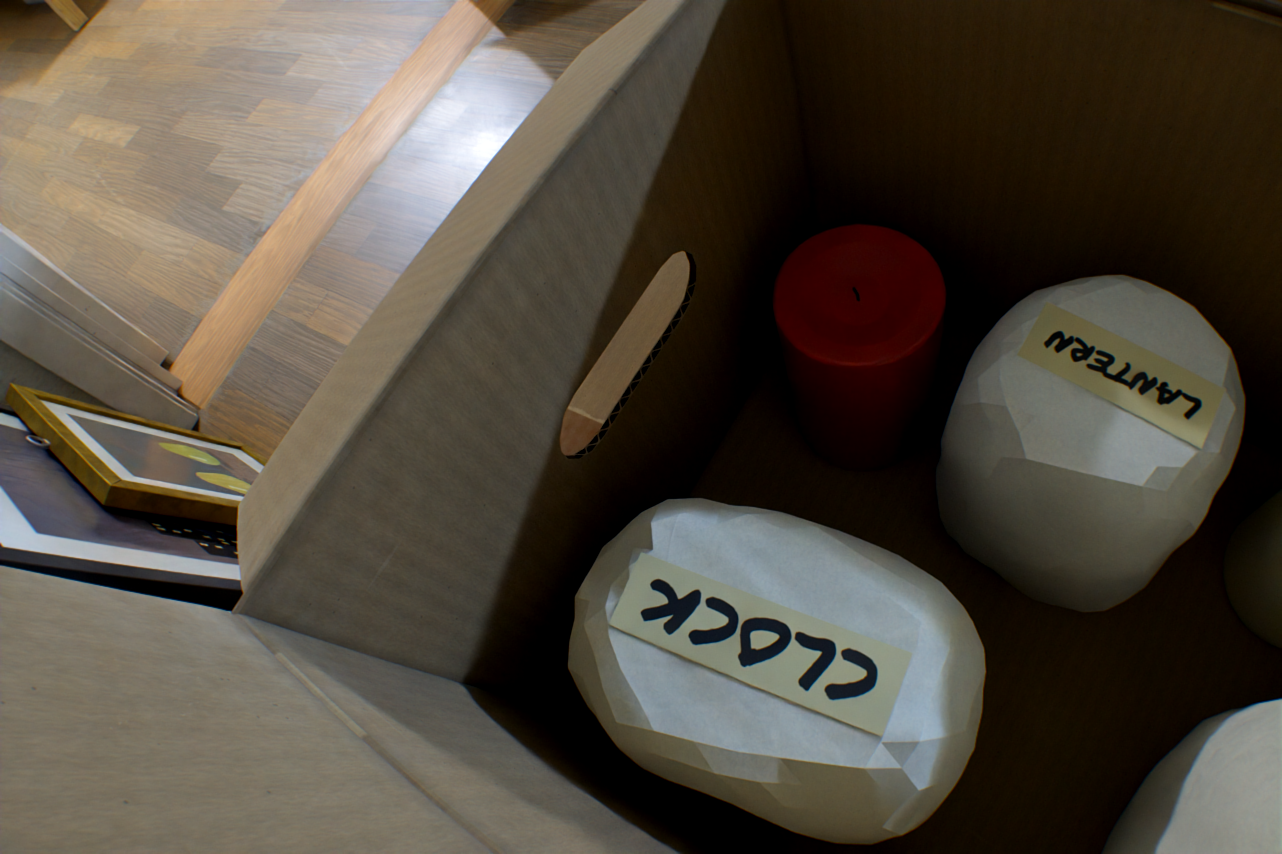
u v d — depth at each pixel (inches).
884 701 7.79
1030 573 11.06
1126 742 11.26
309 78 55.75
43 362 33.58
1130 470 8.37
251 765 4.56
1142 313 9.08
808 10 10.59
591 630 9.18
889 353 11.01
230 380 43.43
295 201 48.69
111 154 62.07
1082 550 9.48
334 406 9.33
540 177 8.28
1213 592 11.75
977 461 9.92
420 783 5.87
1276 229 8.63
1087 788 11.17
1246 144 7.96
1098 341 9.10
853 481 14.64
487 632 11.15
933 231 13.39
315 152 50.79
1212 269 9.98
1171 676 11.44
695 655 8.59
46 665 4.08
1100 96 8.87
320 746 5.40
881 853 11.74
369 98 51.69
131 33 74.49
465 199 12.48
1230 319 10.52
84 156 64.12
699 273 12.06
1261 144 7.81
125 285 51.66
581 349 10.24
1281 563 9.72
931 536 13.77
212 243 50.07
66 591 5.12
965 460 10.22
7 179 69.26
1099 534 9.02
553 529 11.56
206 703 4.95
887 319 11.46
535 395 9.79
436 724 7.85
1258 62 7.02
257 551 7.63
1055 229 11.47
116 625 5.16
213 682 5.32
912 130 11.55
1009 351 9.47
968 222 12.62
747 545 8.99
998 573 12.53
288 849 3.93
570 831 6.93
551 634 12.94
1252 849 5.86
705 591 8.88
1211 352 8.59
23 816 2.86
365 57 54.48
